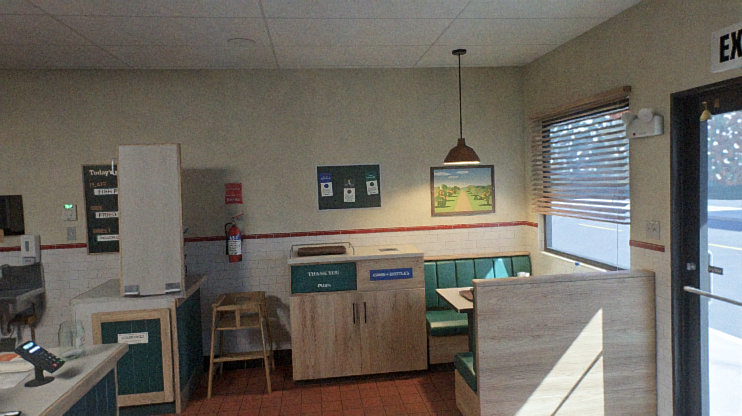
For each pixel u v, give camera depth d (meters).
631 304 2.894
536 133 4.323
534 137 4.364
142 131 4.154
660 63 2.798
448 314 4.202
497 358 2.809
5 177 4.044
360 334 3.922
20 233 4.069
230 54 3.752
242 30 3.182
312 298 3.860
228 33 3.236
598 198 3.358
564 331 2.851
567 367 2.864
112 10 2.765
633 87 3.031
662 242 2.839
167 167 3.520
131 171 3.490
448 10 2.946
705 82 2.495
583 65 3.558
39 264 4.108
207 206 4.249
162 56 3.750
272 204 4.316
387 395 3.709
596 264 3.585
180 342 3.594
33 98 4.040
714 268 2.598
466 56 4.082
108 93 4.107
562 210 3.887
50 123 4.064
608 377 2.898
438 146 4.474
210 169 4.237
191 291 3.687
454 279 4.415
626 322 2.895
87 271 4.156
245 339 4.345
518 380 2.831
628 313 2.894
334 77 4.328
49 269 4.119
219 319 4.309
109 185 4.129
